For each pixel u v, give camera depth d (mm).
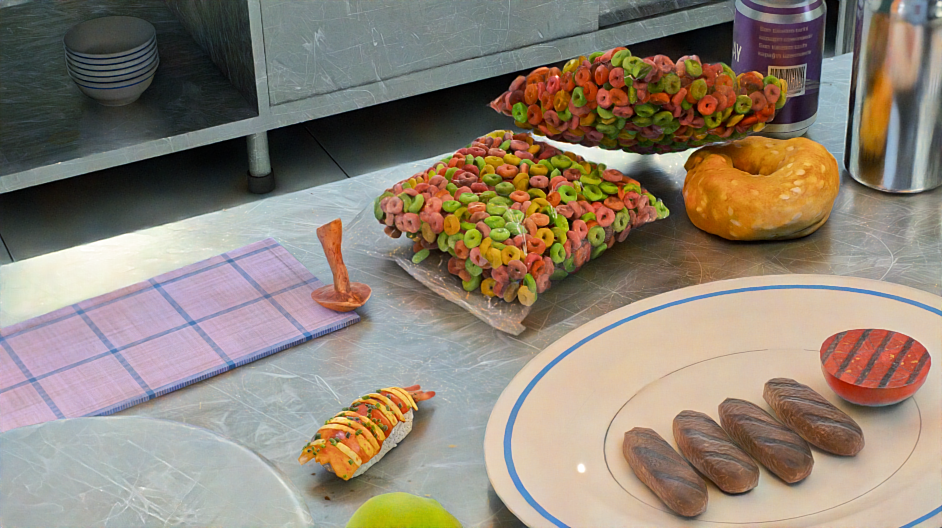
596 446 1010
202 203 3088
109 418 941
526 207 1151
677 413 1035
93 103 3049
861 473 983
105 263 1205
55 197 3121
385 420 1009
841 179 1275
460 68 3122
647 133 1194
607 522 936
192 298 1157
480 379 1079
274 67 2966
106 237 2999
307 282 1169
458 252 1150
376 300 1156
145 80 3009
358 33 3006
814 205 1182
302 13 2941
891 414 1028
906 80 1204
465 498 984
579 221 1154
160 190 3132
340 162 3201
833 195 1194
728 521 952
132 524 867
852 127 1253
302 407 1059
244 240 1225
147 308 1148
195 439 923
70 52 2978
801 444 980
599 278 1172
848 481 978
